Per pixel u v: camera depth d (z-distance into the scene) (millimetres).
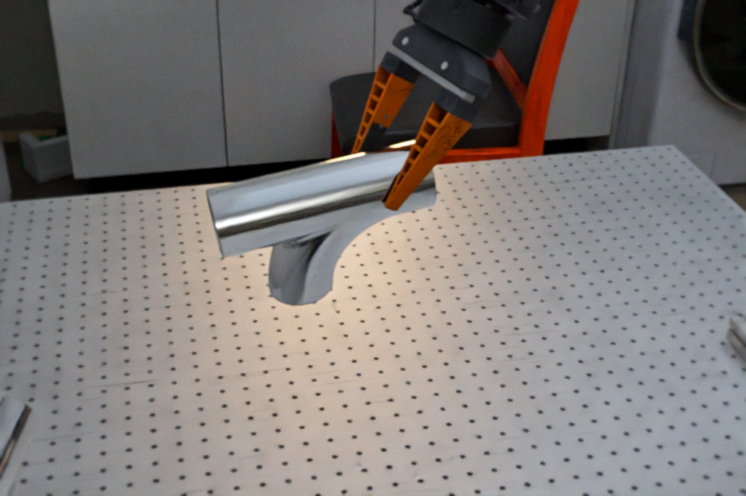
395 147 764
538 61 2247
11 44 3285
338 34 2824
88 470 1034
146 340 1222
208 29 2744
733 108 2968
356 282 1334
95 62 2726
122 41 2713
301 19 2782
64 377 1161
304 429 1090
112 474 1029
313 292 785
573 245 1419
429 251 1402
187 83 2806
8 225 1451
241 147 2933
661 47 2844
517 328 1253
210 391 1142
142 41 2724
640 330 1249
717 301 1305
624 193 1551
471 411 1117
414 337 1232
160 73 2777
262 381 1158
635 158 1654
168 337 1227
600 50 3012
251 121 2899
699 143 3005
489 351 1210
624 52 3031
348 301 1296
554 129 3112
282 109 2901
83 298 1296
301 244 761
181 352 1202
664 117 2936
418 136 732
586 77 3047
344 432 1086
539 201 1527
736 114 2980
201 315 1267
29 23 3264
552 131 3114
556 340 1230
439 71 722
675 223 1479
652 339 1239
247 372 1172
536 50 2266
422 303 1294
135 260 1375
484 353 1207
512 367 1184
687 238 1439
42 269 1353
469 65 712
